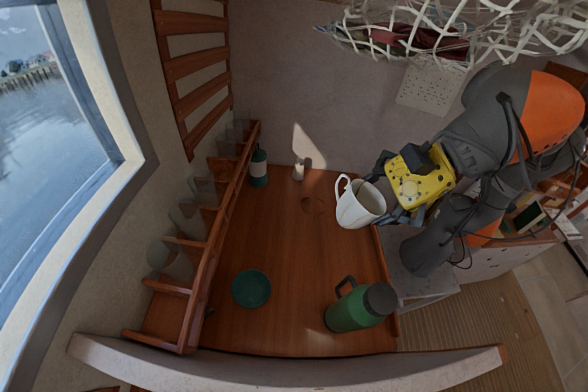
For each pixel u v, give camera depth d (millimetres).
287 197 817
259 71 635
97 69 162
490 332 1116
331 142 868
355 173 996
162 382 129
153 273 324
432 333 1168
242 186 834
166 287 285
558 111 111
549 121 121
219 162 572
